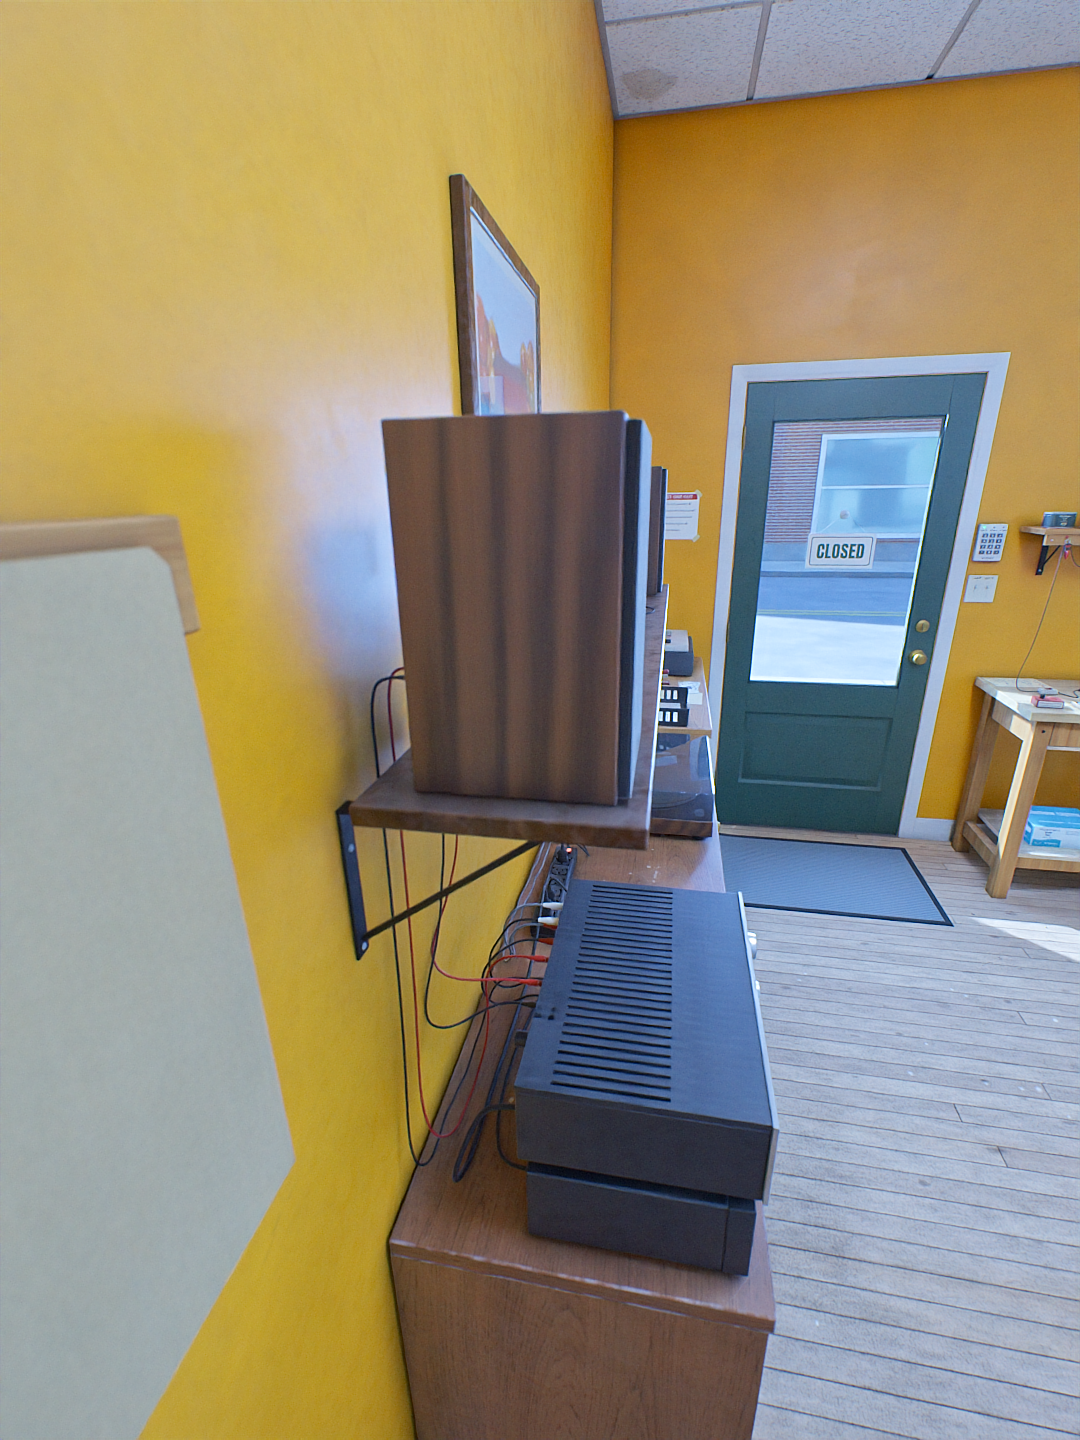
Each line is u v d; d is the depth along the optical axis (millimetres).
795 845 3176
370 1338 769
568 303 1719
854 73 2233
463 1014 1084
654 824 1682
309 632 562
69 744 306
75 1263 323
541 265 1379
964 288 2462
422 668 561
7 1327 290
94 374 344
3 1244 286
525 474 491
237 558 464
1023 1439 1194
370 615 674
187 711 380
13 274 300
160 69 376
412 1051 858
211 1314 478
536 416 476
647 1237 749
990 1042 2045
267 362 486
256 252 468
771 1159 673
